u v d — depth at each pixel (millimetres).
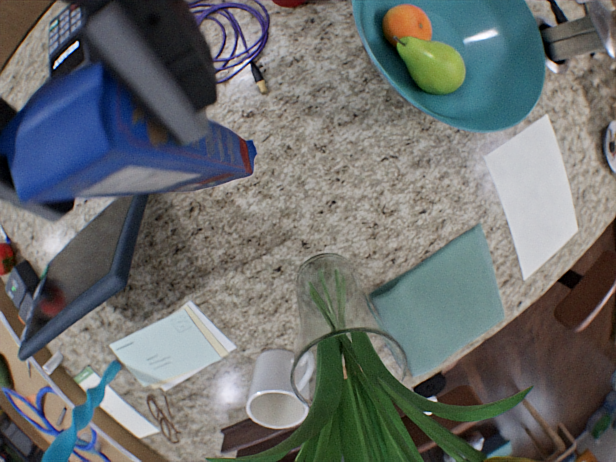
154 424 469
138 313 396
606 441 2082
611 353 1967
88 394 314
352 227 383
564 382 1916
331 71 327
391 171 366
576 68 329
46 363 367
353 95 337
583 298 624
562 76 334
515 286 432
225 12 293
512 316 450
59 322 203
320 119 343
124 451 440
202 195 357
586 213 408
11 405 455
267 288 397
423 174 370
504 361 1680
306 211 373
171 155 62
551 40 295
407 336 418
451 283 412
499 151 366
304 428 129
